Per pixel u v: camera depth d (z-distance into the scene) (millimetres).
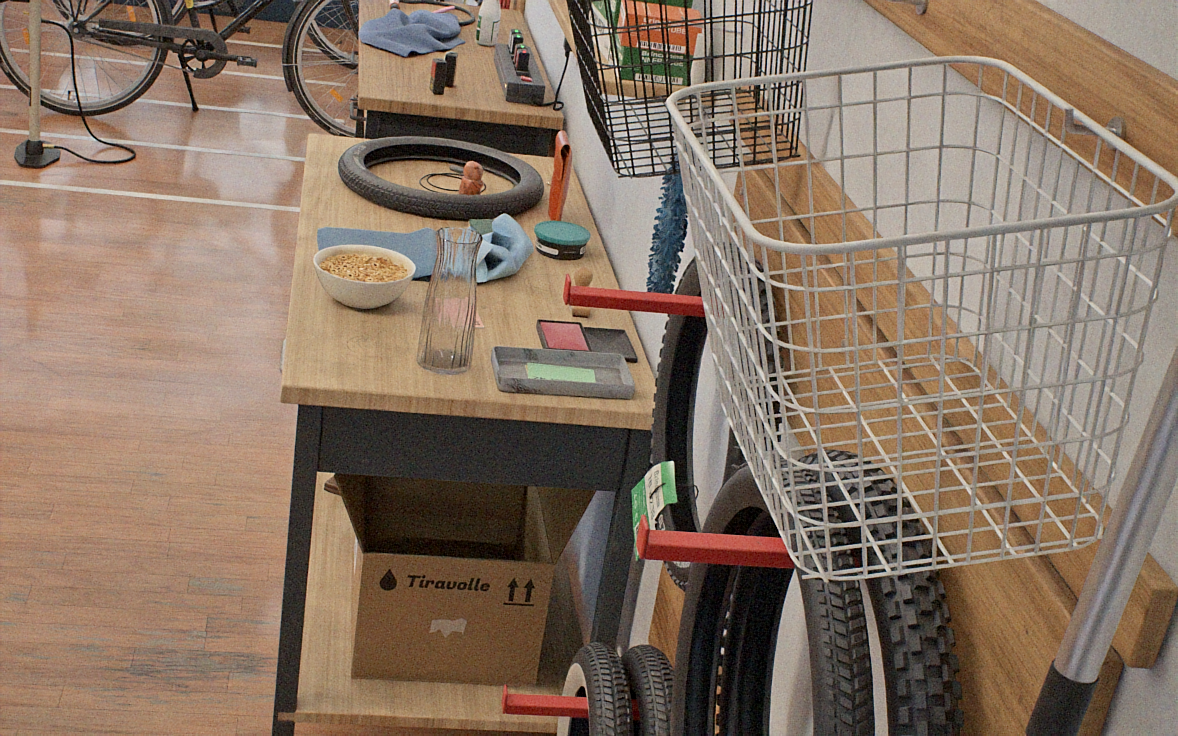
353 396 2210
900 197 1476
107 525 3376
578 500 2498
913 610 1189
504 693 1983
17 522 3338
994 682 1159
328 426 2256
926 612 1191
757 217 1879
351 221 2824
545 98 3592
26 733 2736
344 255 2522
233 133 5993
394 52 3762
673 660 2108
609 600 2426
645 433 2311
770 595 1622
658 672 1985
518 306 2570
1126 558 873
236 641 3063
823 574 997
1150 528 866
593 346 2456
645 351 2525
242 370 4150
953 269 1341
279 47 7264
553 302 2607
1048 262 891
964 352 1264
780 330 1751
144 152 5646
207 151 5751
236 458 3719
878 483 1306
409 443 2283
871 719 1159
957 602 1234
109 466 3603
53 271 4568
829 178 1663
